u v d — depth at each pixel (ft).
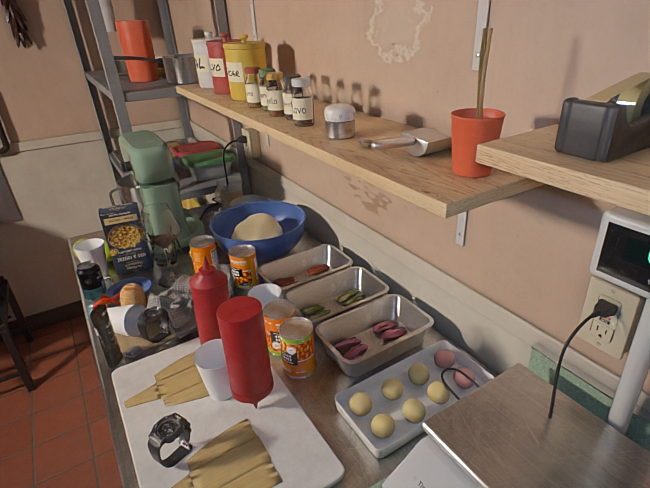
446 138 2.520
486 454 2.094
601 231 2.017
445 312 3.510
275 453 2.614
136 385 3.131
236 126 6.070
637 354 2.051
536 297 2.722
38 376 7.380
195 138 8.444
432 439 2.249
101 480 5.704
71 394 7.002
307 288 3.862
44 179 7.649
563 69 2.202
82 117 7.612
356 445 2.684
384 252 4.011
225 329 2.483
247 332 2.490
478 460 2.068
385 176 2.302
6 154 7.245
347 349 3.389
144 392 3.064
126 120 5.325
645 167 1.423
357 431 2.709
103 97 7.668
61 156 7.657
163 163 4.494
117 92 5.170
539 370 2.752
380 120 3.412
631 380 2.114
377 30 3.270
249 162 6.239
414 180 2.235
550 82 2.275
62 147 7.617
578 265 2.426
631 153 1.551
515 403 2.350
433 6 2.773
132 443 2.714
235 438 2.710
